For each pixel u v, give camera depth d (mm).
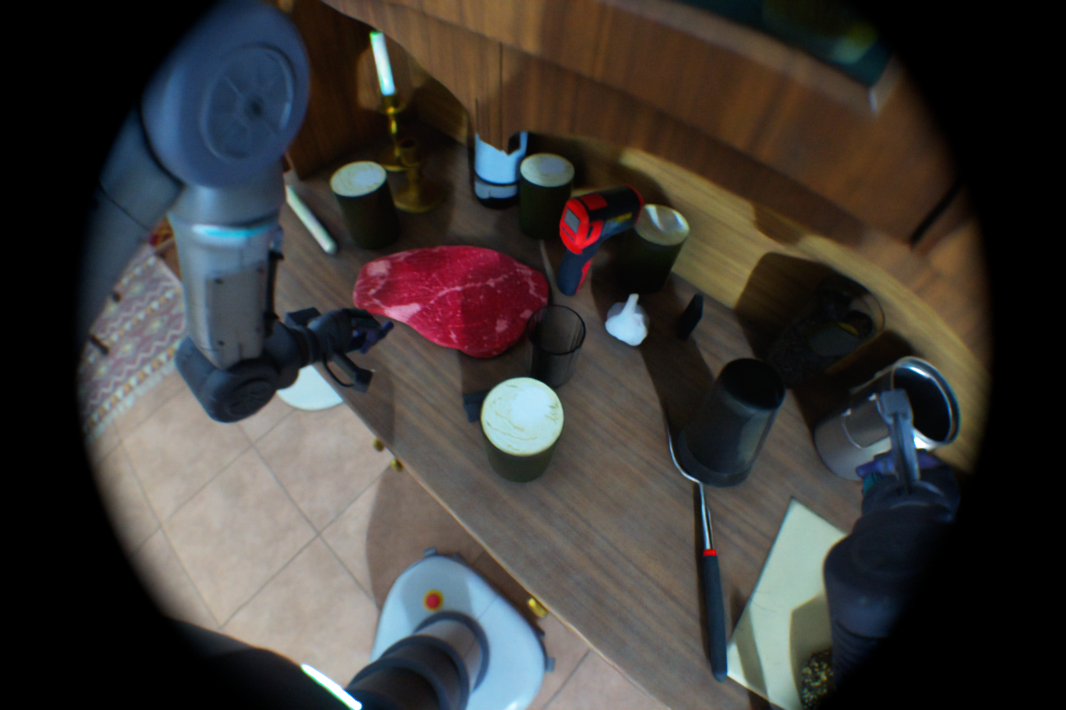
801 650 362
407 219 655
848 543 145
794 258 474
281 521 1179
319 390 1382
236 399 281
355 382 349
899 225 135
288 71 161
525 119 261
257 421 1342
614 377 522
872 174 132
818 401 519
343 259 603
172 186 152
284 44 153
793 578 402
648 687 347
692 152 199
